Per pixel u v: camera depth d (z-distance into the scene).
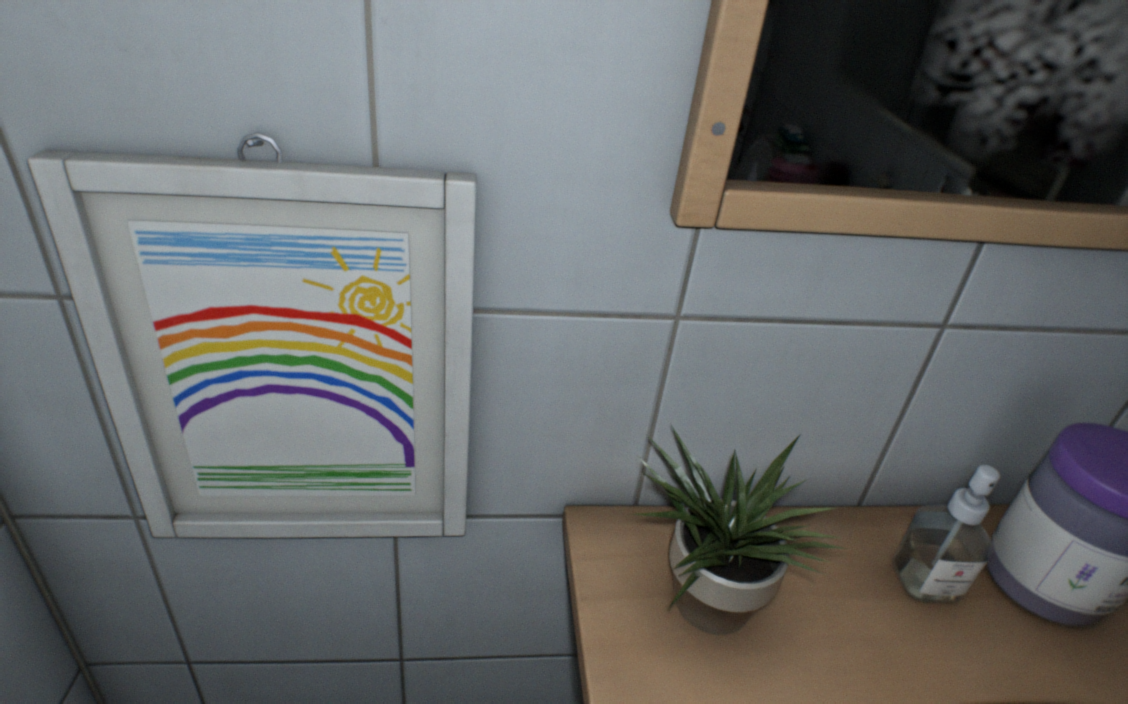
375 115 0.393
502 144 0.408
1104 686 0.492
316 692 0.707
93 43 0.359
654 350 0.503
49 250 0.419
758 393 0.534
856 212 0.430
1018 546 0.528
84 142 0.386
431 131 0.401
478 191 0.423
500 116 0.399
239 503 0.540
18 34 0.354
